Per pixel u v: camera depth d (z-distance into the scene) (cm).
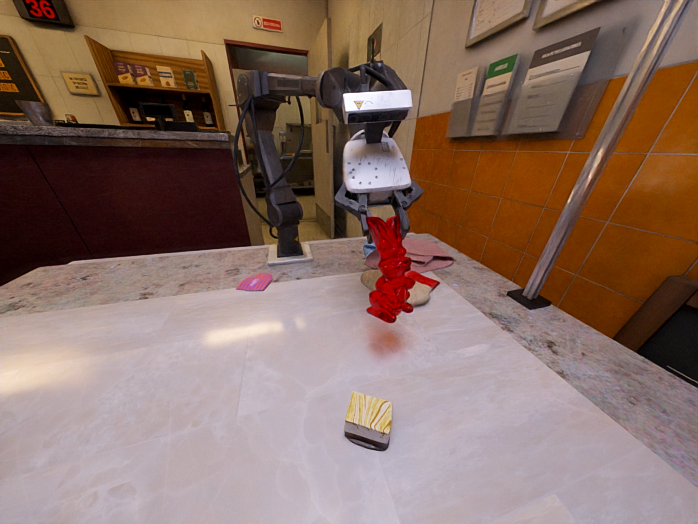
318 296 50.7
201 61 238.7
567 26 57.5
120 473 23.0
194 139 94.1
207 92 227.6
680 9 28.1
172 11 219.6
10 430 26.3
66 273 57.8
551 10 59.1
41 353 35.8
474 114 84.8
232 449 24.9
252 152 493.3
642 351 47.4
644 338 46.5
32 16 195.4
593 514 21.1
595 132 54.3
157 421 27.3
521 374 34.0
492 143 80.0
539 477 23.3
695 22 40.9
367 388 31.5
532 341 40.1
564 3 56.5
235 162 48.4
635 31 47.3
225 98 259.1
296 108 501.2
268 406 29.1
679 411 29.8
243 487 22.2
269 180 59.2
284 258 65.4
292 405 29.2
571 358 37.0
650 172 47.1
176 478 22.7
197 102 252.5
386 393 30.9
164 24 221.8
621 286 53.2
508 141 74.5
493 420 28.1
